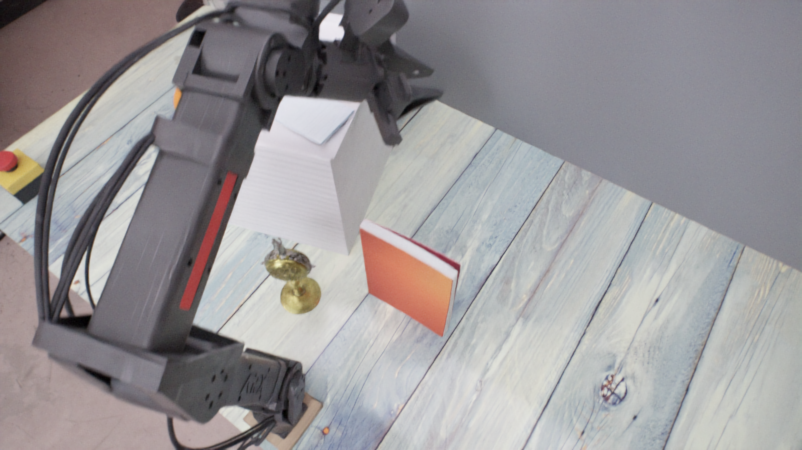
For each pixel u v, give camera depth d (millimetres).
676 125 787
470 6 853
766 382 755
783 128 695
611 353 784
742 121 722
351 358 791
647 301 827
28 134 1057
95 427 1514
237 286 861
